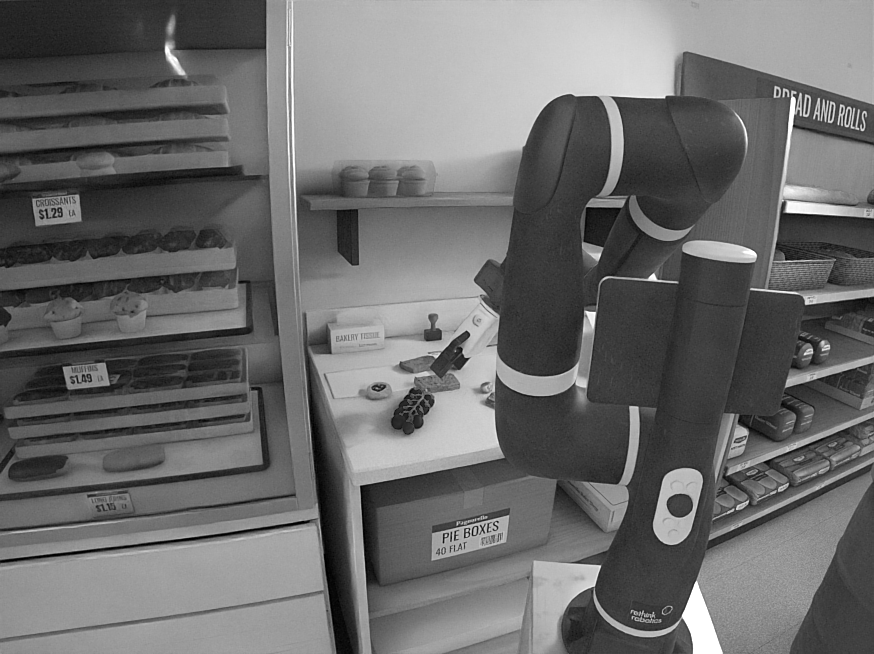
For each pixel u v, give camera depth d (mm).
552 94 1458
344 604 1314
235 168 817
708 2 1536
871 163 2085
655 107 451
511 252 552
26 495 845
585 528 1328
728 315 497
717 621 1473
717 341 507
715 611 1514
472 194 1345
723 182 471
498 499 1161
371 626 1305
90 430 997
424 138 1376
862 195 2127
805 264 1470
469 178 1456
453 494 1113
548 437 641
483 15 1315
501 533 1201
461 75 1352
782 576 1630
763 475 1891
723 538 1823
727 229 1484
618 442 629
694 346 521
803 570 1646
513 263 550
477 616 1345
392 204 1159
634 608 610
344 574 1198
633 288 564
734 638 1401
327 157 1306
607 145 447
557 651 686
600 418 643
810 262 1476
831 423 1831
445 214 1467
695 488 560
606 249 711
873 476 1056
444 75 1337
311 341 1424
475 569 1191
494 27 1337
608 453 632
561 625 729
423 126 1364
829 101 1826
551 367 588
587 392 618
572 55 1439
